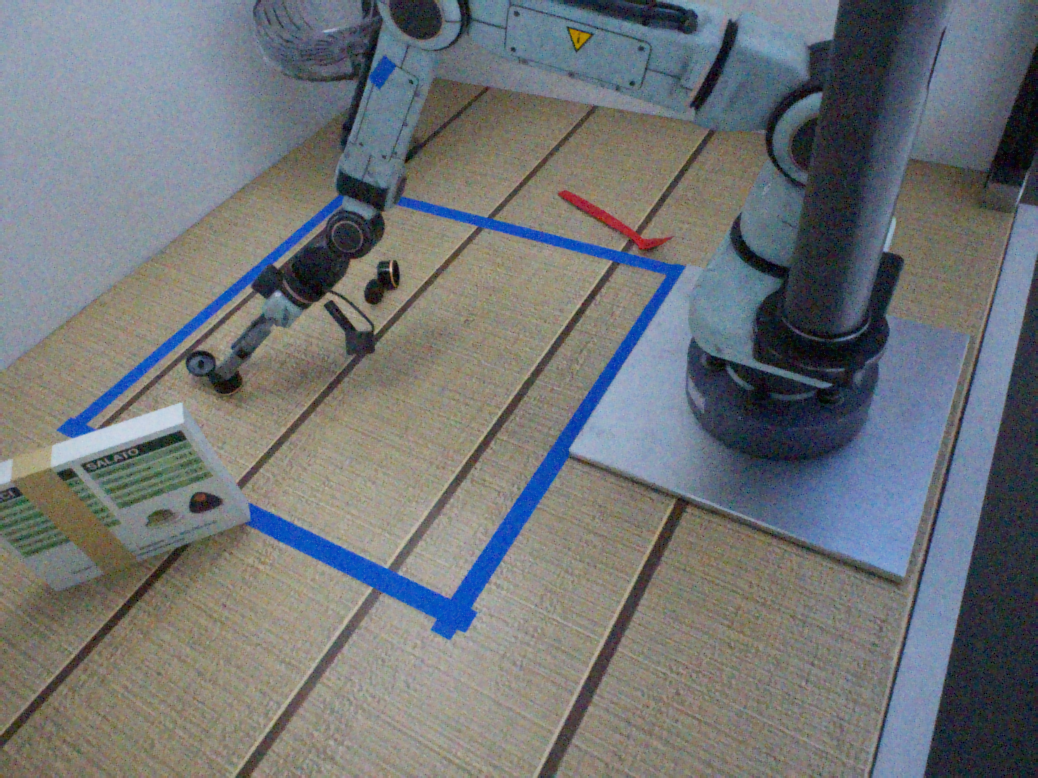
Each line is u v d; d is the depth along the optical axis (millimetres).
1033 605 1321
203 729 593
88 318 961
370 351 791
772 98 511
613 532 671
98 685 627
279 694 605
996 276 835
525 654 605
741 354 566
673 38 500
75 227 935
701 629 603
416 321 890
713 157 1054
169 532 693
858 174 421
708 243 928
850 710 551
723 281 586
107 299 984
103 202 957
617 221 967
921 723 543
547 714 572
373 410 801
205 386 854
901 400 720
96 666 639
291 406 818
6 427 844
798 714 553
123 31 915
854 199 432
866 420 709
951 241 882
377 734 576
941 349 757
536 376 809
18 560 721
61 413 850
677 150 1076
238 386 840
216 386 828
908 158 423
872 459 679
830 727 545
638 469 699
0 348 901
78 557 673
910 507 643
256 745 580
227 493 687
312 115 1212
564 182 1052
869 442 692
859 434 699
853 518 642
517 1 511
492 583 650
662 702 569
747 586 623
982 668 1260
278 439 788
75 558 673
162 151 1005
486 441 756
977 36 870
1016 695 1227
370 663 614
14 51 821
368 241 731
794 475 677
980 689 1239
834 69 398
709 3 995
